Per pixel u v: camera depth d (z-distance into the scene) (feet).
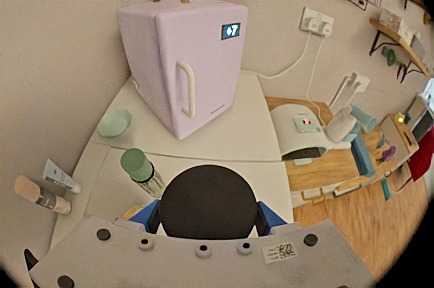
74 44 0.871
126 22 0.812
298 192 1.332
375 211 1.538
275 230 0.181
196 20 0.583
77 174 0.851
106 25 1.215
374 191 2.003
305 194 1.437
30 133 0.547
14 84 0.416
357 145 1.615
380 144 1.413
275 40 1.522
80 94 1.031
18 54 0.407
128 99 1.445
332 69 1.594
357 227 1.537
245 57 1.747
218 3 0.716
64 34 0.743
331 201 2.370
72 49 0.862
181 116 0.901
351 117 1.066
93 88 1.195
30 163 0.517
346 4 0.914
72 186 0.695
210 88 0.934
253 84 1.595
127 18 0.765
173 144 1.080
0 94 0.321
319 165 1.236
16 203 0.318
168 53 0.602
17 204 0.323
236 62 0.961
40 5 0.448
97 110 1.278
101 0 1.026
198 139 1.109
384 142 1.309
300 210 2.438
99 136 1.115
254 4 1.275
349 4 0.893
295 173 1.222
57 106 0.789
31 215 0.397
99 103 1.304
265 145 1.050
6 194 0.268
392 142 1.538
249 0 1.254
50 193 0.527
